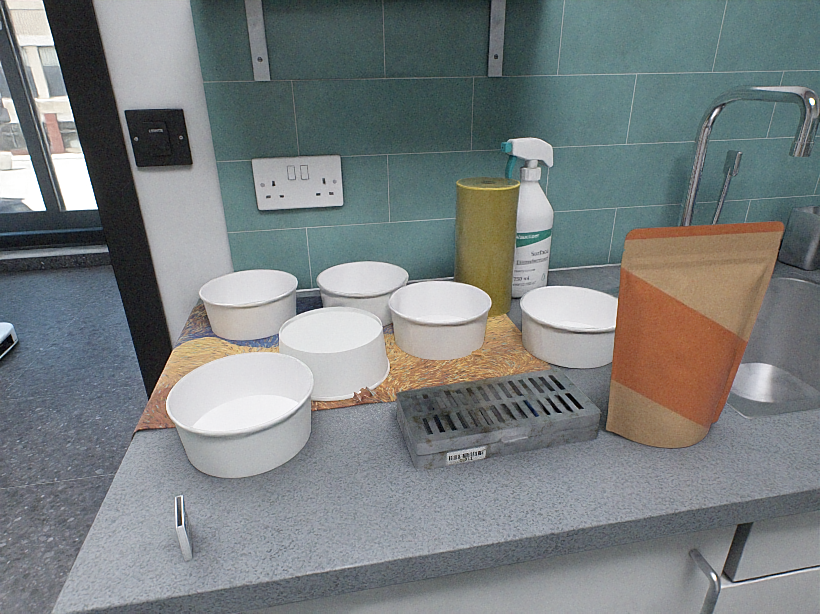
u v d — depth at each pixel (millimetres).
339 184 887
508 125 908
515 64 869
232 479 513
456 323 687
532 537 445
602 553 502
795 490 487
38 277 3705
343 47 812
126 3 745
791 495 487
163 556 432
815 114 703
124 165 819
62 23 732
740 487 492
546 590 510
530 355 726
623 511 467
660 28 888
